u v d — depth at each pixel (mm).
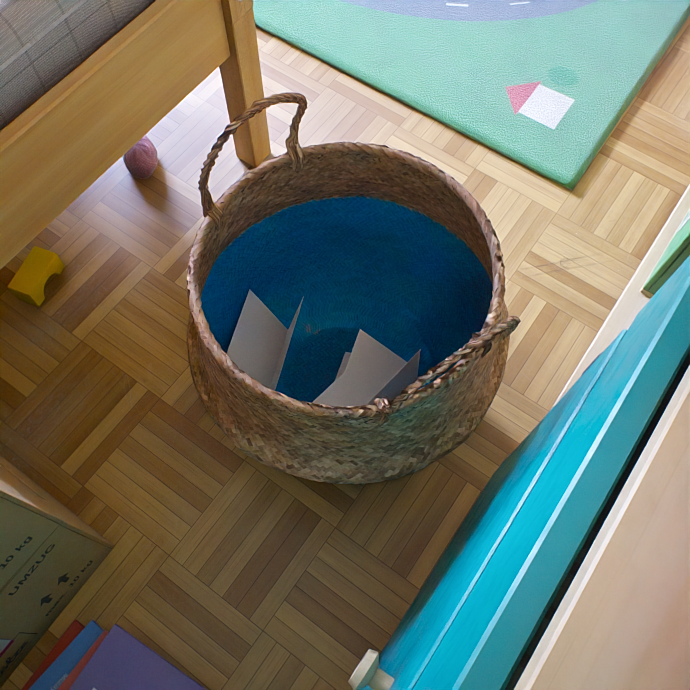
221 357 674
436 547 922
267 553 917
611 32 1317
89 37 799
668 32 1317
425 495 951
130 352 1037
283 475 961
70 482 954
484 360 735
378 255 1001
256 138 1129
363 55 1283
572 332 1059
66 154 803
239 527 930
